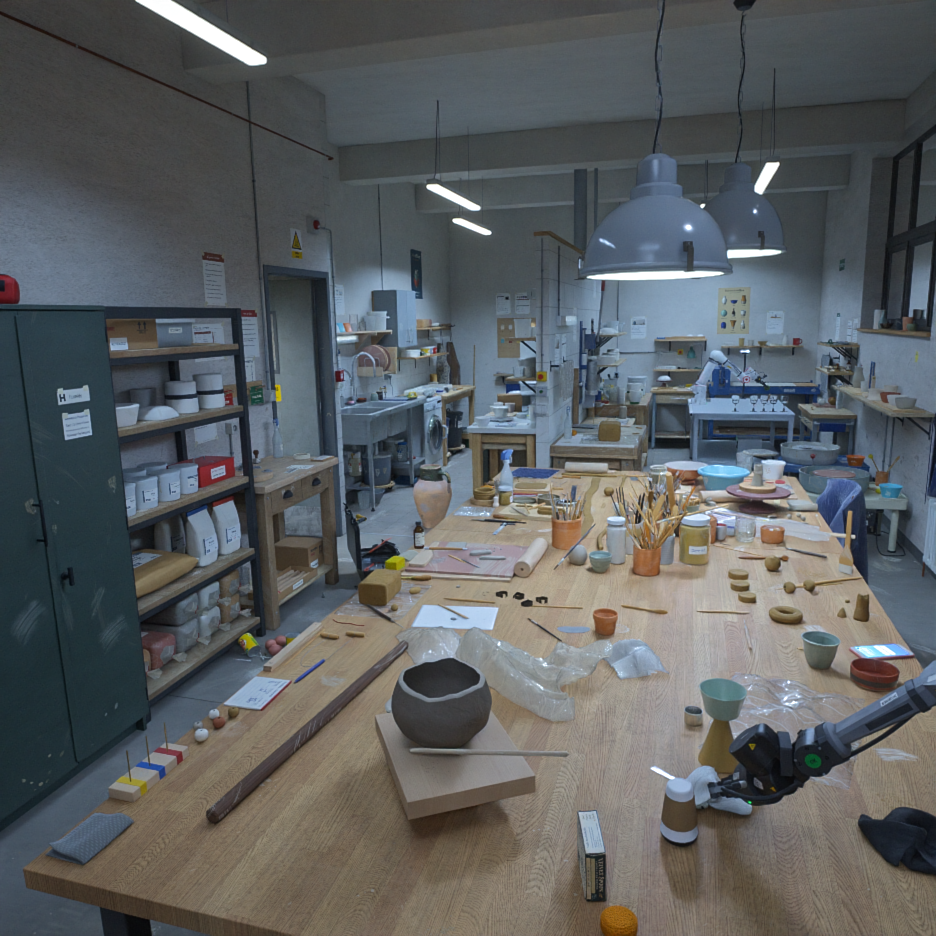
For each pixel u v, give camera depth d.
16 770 2.535
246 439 3.918
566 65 4.983
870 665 1.898
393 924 1.137
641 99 5.792
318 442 5.886
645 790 1.452
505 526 3.340
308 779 1.508
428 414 8.287
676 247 2.038
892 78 5.330
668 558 2.768
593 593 2.505
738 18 3.423
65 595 2.721
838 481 3.678
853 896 1.170
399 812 1.401
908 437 5.511
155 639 3.505
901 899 1.161
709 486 3.831
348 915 1.156
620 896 1.184
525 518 3.452
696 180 8.313
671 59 4.894
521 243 10.299
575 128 6.550
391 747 1.449
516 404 6.768
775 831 1.326
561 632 2.198
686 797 1.276
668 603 2.404
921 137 5.997
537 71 5.095
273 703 1.816
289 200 5.102
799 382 9.603
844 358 7.857
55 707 2.692
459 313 10.734
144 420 3.330
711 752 1.511
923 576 4.871
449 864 1.263
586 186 7.940
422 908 1.168
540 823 1.363
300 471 4.418
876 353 6.532
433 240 9.955
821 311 9.309
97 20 3.391
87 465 2.803
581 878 1.225
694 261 2.043
